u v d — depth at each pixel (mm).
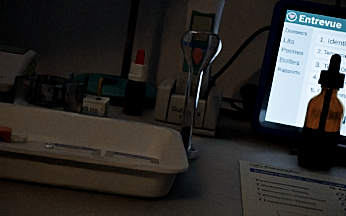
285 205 604
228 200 596
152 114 892
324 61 842
